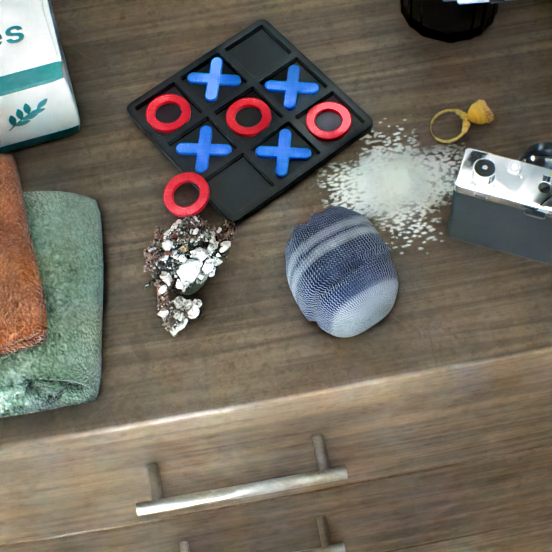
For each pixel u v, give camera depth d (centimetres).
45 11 89.9
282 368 82.3
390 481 103.4
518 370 86.9
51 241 83.2
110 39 97.3
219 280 85.9
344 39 96.3
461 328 83.2
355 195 88.8
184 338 83.7
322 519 108.4
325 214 82.0
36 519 96.4
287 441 90.7
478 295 84.4
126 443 85.6
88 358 80.3
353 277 79.1
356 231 80.7
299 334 83.5
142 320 84.6
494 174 80.4
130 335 84.0
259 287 85.5
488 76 93.9
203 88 94.2
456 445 98.5
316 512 107.3
